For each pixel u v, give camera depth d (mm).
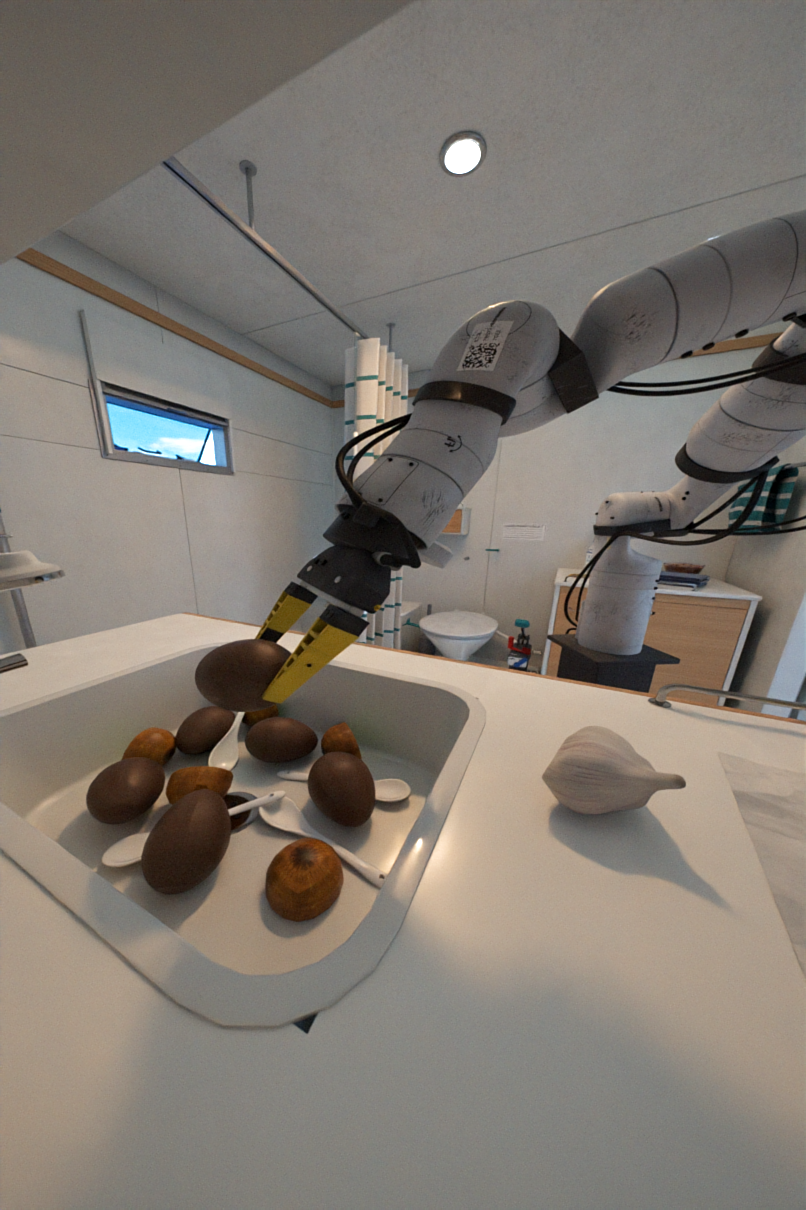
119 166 92
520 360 220
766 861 196
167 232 976
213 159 776
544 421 281
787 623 1081
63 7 63
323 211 905
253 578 1776
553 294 1226
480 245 1011
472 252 1038
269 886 258
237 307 1320
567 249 1023
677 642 1284
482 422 230
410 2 62
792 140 726
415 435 234
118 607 1246
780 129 706
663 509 527
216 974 143
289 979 142
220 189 847
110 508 1180
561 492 1721
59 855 193
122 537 1224
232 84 74
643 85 637
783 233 198
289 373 1784
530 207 887
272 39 67
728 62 604
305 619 2147
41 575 293
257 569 1790
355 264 1091
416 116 690
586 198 861
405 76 628
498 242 1000
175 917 250
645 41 579
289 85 642
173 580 1409
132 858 288
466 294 1231
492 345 222
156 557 1337
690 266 209
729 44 581
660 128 706
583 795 211
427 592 2150
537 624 1920
